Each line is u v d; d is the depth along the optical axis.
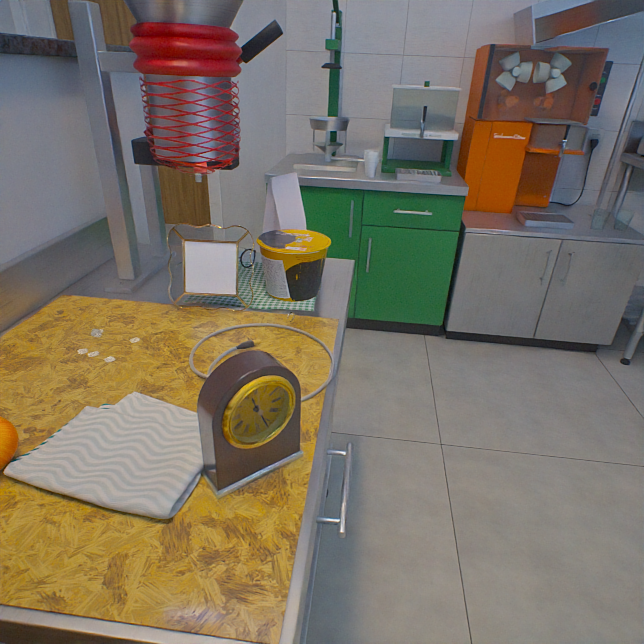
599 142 2.381
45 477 0.500
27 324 0.820
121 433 0.575
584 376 2.186
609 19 1.952
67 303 0.896
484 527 1.431
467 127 2.322
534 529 1.431
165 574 0.428
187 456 0.542
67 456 0.538
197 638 0.384
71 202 0.984
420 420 1.863
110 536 0.460
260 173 2.700
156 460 0.538
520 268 2.153
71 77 0.949
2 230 0.806
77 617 0.395
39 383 0.672
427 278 2.249
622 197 2.467
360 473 1.604
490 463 1.669
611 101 2.326
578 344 2.374
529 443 1.769
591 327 2.250
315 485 0.530
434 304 2.309
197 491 0.512
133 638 0.382
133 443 0.561
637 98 2.307
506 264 2.152
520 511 1.489
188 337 0.801
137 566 0.433
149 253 1.123
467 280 2.211
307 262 0.895
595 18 1.935
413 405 1.945
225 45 0.735
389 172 2.209
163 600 0.407
